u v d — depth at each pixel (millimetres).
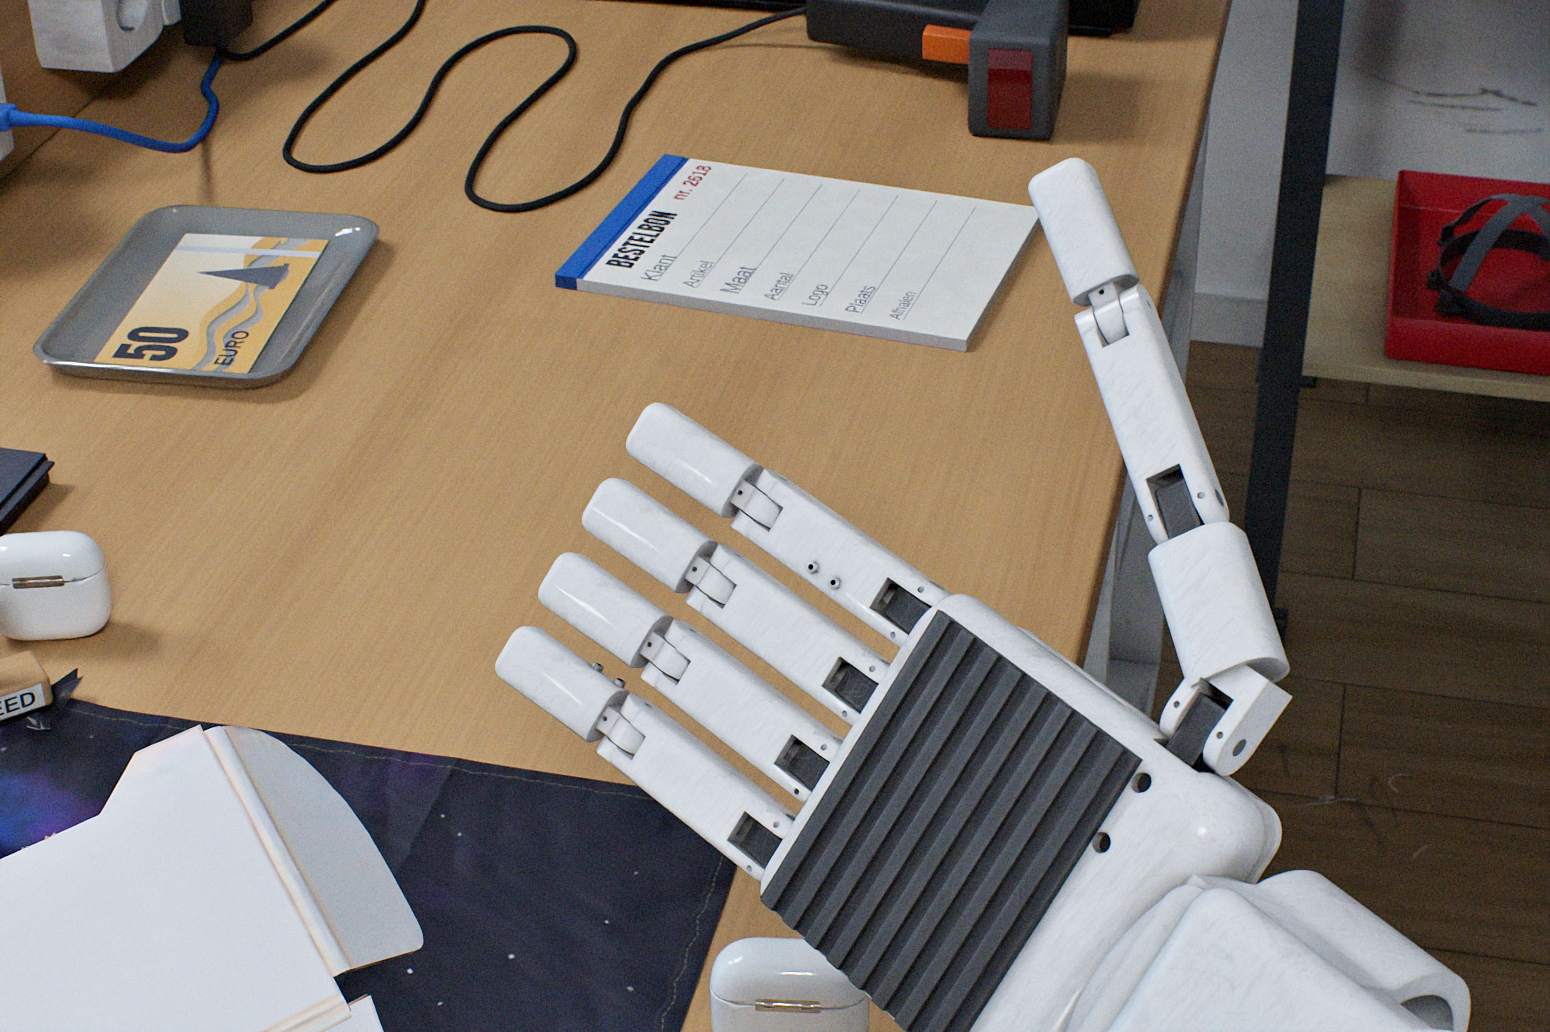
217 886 577
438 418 1144
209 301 1233
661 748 558
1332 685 2531
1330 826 2346
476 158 1370
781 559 551
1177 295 2142
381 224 1313
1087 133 1393
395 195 1342
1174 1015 423
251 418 1147
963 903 500
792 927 521
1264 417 2465
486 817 903
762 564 1039
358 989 829
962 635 512
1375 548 2739
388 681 975
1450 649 2578
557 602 572
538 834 895
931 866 504
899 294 1221
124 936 565
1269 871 2294
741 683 551
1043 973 488
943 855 503
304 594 1026
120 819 576
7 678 949
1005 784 500
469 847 889
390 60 1501
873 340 1198
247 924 576
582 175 1359
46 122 1243
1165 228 1292
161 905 571
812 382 1165
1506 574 2691
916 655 518
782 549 550
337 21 1556
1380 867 2295
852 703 539
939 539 1052
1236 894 427
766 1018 778
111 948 563
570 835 894
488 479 1099
